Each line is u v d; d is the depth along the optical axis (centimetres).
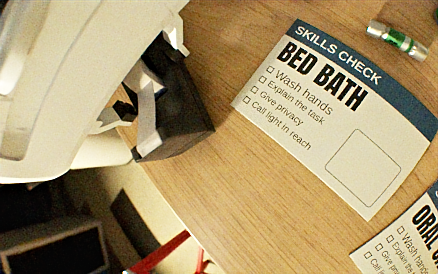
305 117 12.6
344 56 11.4
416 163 9.2
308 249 12.3
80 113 8.9
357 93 11.0
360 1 10.7
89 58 7.0
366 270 10.1
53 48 5.5
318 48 12.1
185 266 102.3
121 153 107.6
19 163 7.3
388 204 10.1
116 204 128.4
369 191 10.6
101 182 136.8
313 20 12.4
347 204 11.4
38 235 91.0
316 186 12.3
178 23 10.0
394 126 9.9
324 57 12.0
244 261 14.3
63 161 10.3
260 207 13.9
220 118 15.5
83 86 7.9
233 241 14.7
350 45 11.3
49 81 6.4
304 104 12.6
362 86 10.9
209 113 15.9
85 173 148.1
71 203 162.2
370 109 10.7
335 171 11.6
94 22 5.9
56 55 5.8
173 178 17.3
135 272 39.8
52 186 186.6
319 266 11.8
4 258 59.4
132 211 120.9
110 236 132.8
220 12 15.7
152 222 113.0
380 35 9.6
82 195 151.0
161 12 7.9
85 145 82.8
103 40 6.9
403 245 9.1
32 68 5.3
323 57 12.0
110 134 98.2
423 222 8.6
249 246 14.1
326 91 12.0
